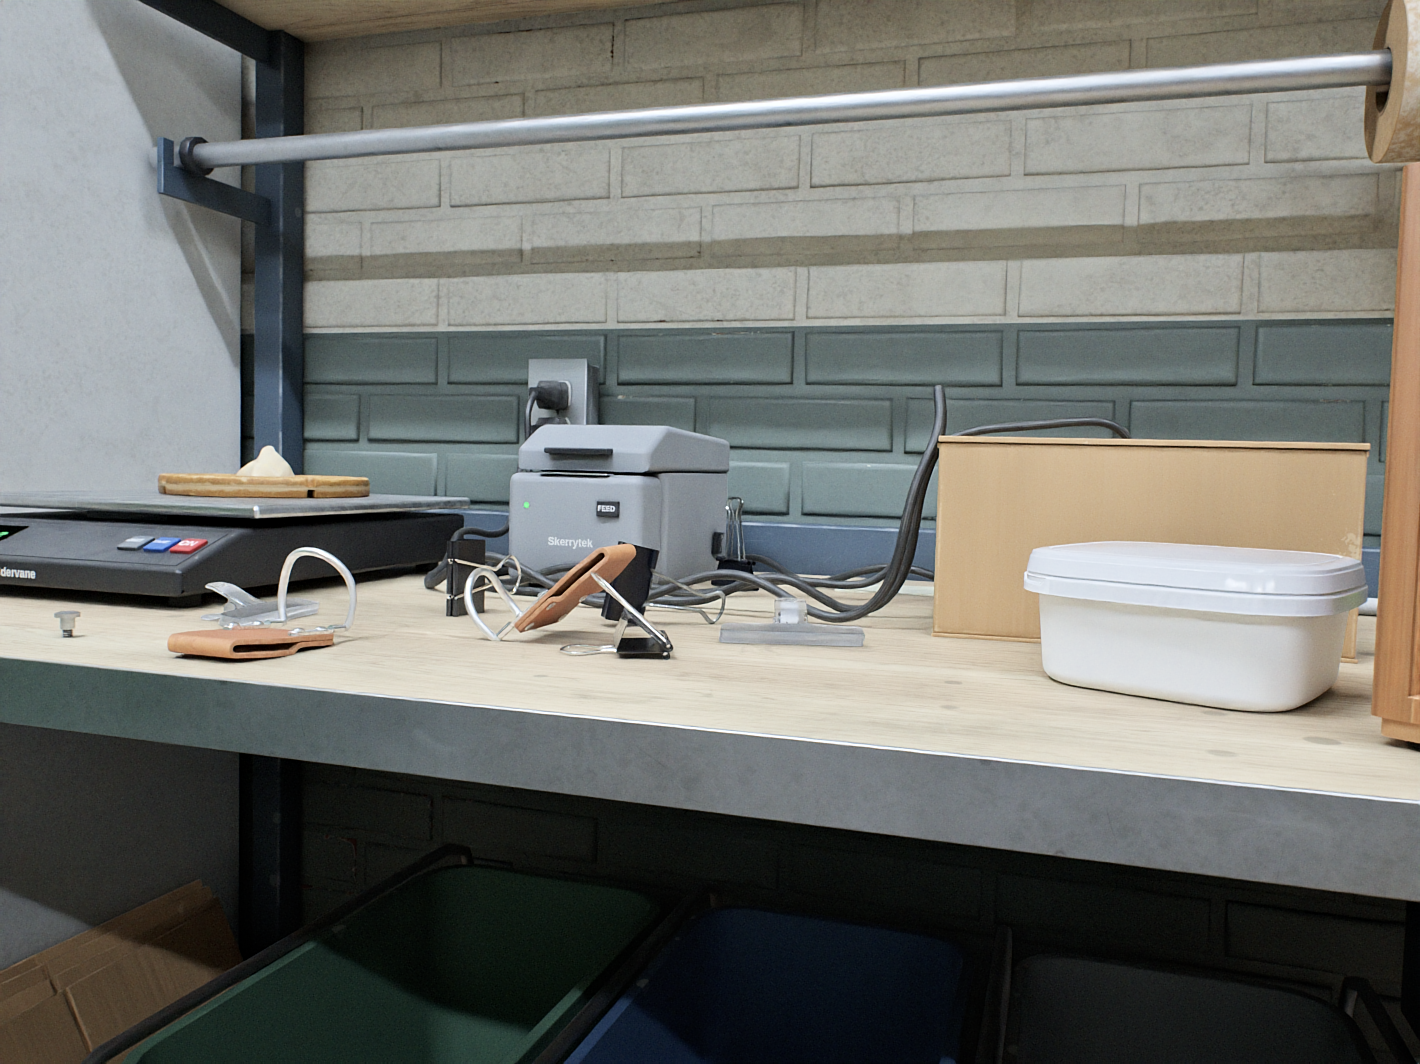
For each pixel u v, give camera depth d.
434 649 0.613
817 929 0.992
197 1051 0.791
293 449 1.319
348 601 0.807
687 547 0.970
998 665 0.609
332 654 0.589
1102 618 0.534
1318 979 1.026
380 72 1.287
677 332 1.192
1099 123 1.049
